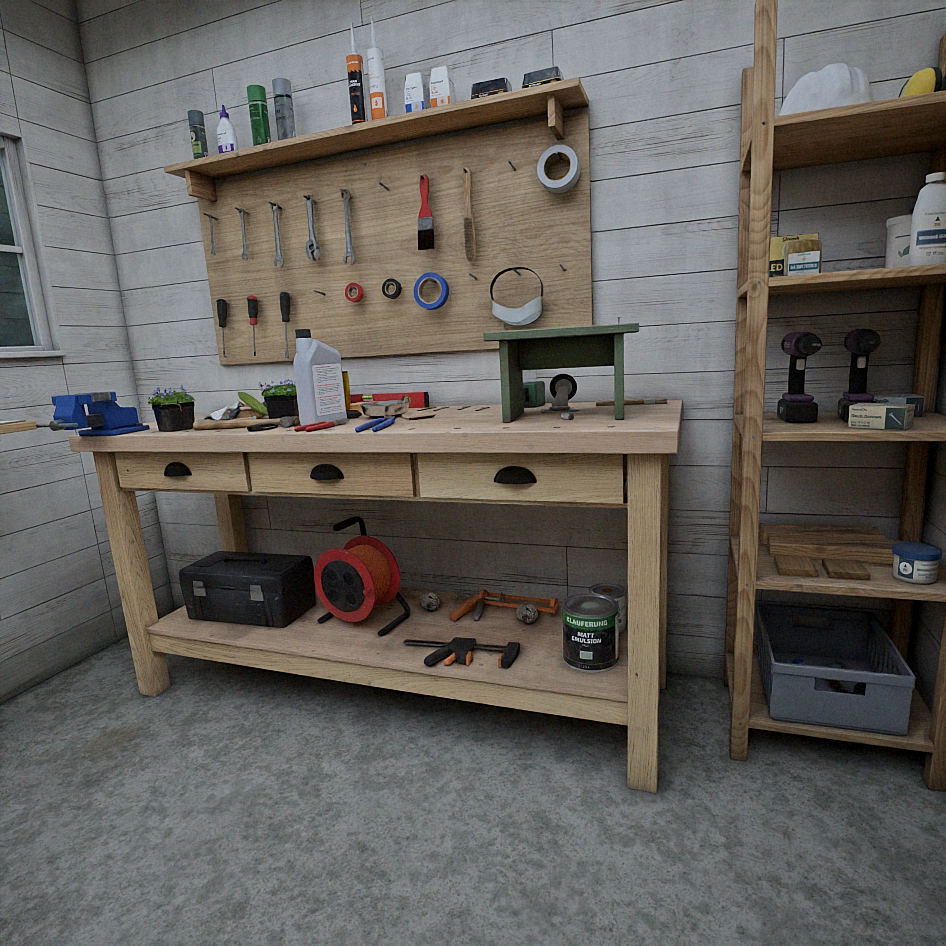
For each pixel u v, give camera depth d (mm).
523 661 1626
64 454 2209
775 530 1673
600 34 1641
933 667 1544
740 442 1706
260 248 2125
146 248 2323
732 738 1535
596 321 1812
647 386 1803
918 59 1421
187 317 2327
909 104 1139
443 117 1707
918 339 1528
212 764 1651
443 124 1761
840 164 1521
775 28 1184
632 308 1769
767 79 1207
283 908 1199
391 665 1655
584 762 1576
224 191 2124
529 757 1609
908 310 1550
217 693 2009
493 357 1945
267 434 1555
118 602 2434
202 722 1849
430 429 1440
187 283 2292
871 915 1106
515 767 1573
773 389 1689
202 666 2196
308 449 1521
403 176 1893
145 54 2138
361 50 1872
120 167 2282
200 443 1638
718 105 1584
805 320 1625
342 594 1836
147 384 2470
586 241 1751
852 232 1544
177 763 1662
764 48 1197
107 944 1137
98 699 2009
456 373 2000
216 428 1722
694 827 1341
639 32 1608
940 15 1389
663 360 1772
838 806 1371
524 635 1772
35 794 1563
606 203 1731
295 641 1818
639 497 1308
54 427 1637
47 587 2157
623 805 1420
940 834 1272
